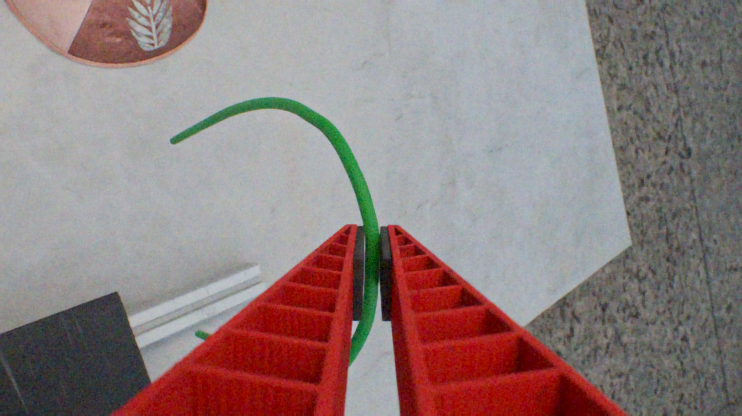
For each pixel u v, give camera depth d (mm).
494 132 760
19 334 360
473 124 731
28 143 398
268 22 533
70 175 415
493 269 745
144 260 447
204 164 484
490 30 765
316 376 61
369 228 125
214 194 489
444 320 72
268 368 63
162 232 457
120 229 436
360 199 126
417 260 101
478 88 742
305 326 71
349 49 598
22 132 396
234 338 64
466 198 715
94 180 425
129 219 441
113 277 431
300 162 550
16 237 390
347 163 129
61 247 409
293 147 545
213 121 199
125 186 440
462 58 722
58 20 391
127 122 443
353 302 105
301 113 144
